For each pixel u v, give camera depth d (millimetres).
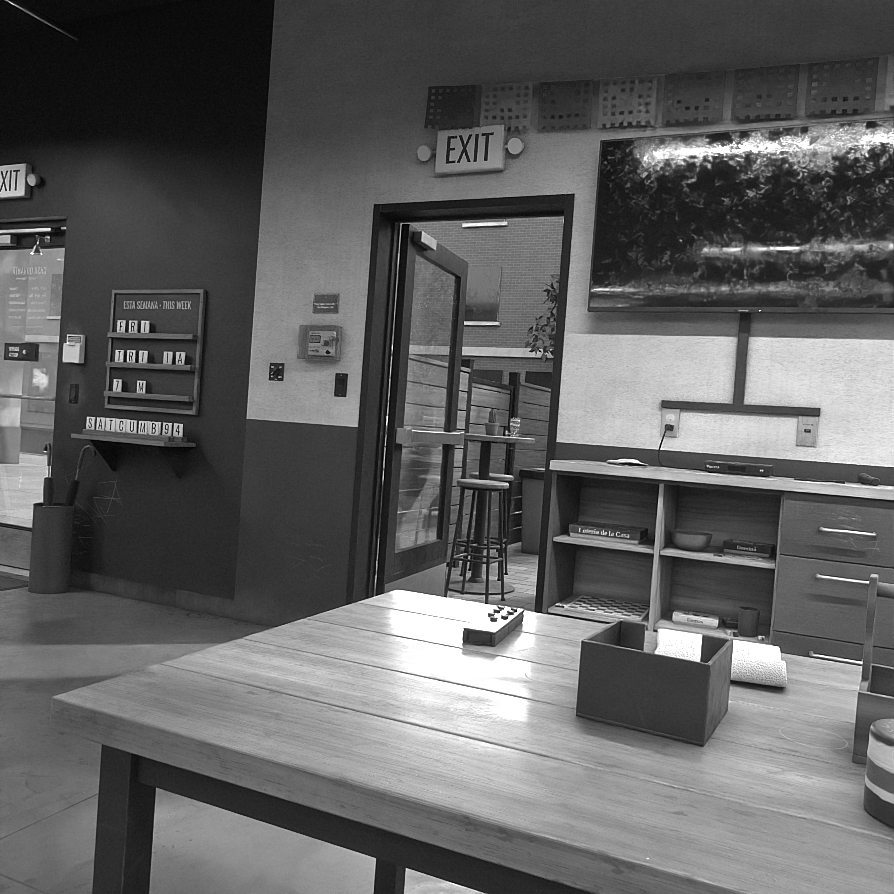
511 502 7520
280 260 4235
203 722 854
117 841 906
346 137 4079
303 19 4192
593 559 3534
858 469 3127
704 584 3344
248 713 889
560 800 731
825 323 3180
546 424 8287
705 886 614
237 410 4338
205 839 2079
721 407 3319
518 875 725
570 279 3600
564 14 3624
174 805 2245
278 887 1890
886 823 729
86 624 4019
